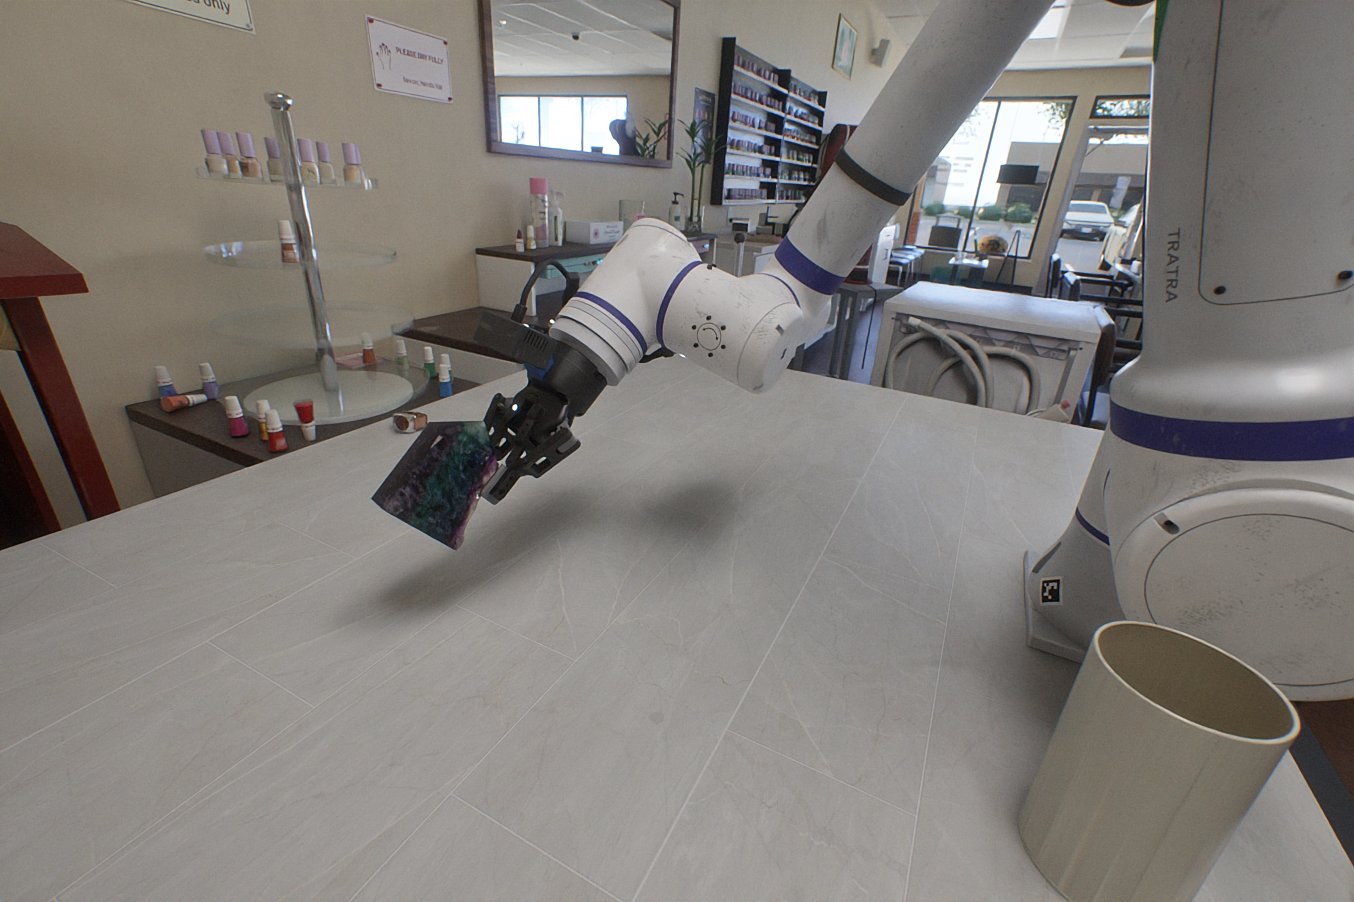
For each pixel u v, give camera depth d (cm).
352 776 47.8
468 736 51.8
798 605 71.1
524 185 211.2
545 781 48.4
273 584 68.2
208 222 130.0
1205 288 39.7
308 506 83.8
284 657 58.5
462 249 193.3
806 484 100.0
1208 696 42.2
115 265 118.4
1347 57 33.6
